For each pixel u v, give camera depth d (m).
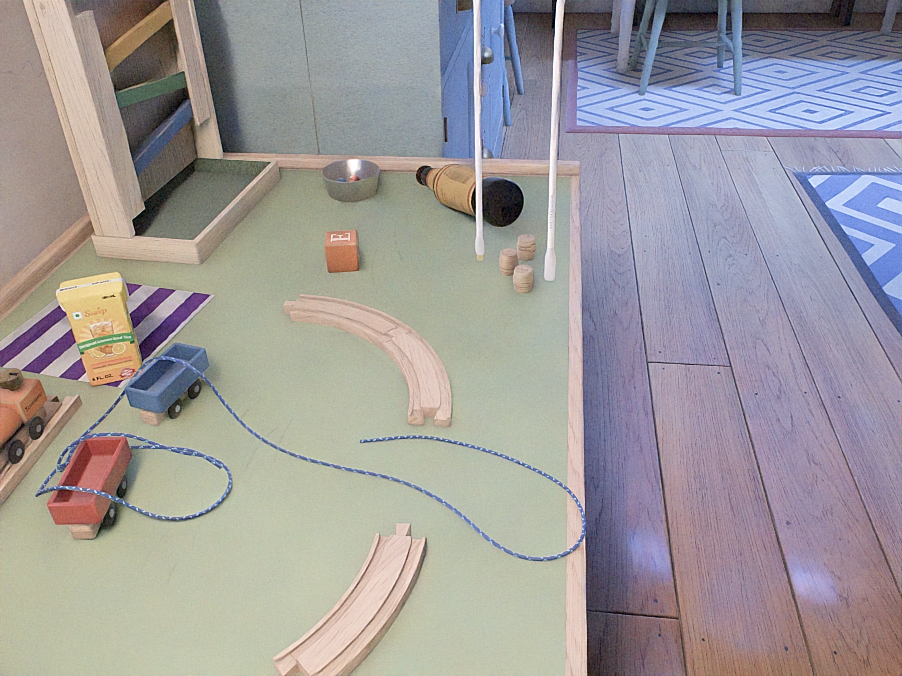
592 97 3.259
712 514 1.387
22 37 0.983
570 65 3.649
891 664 1.143
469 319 0.900
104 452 0.687
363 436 0.741
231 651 0.558
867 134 2.835
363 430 0.748
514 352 0.845
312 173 1.263
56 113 1.058
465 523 0.649
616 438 1.556
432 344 0.862
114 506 0.664
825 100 3.148
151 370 0.766
